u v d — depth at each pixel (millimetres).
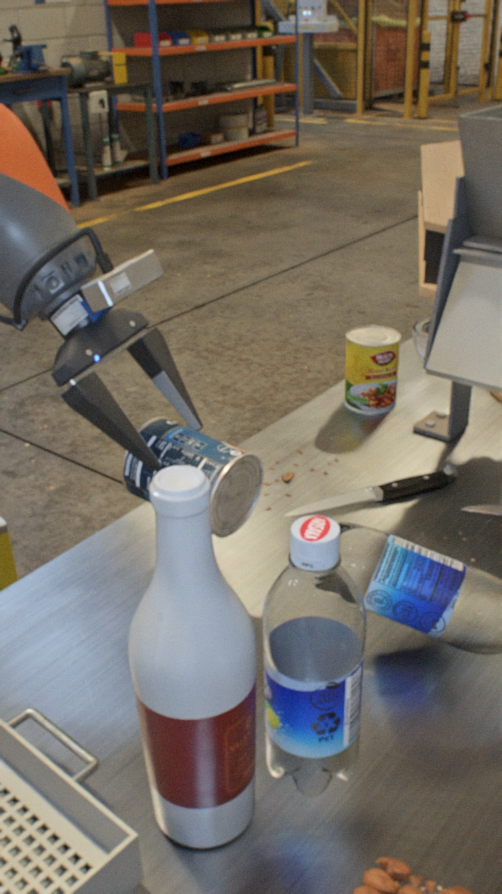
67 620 805
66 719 694
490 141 858
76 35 6094
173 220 5361
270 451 1088
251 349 3406
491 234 946
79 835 583
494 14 10285
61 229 778
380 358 1137
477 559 873
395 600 724
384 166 6805
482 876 558
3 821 596
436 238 1690
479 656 746
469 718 683
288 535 921
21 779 627
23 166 761
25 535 2279
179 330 3618
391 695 709
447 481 998
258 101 7890
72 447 2714
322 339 3482
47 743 672
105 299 738
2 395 3083
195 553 486
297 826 598
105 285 736
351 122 9112
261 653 759
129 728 684
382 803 613
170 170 6885
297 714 577
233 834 584
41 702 711
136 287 769
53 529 2302
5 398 3059
